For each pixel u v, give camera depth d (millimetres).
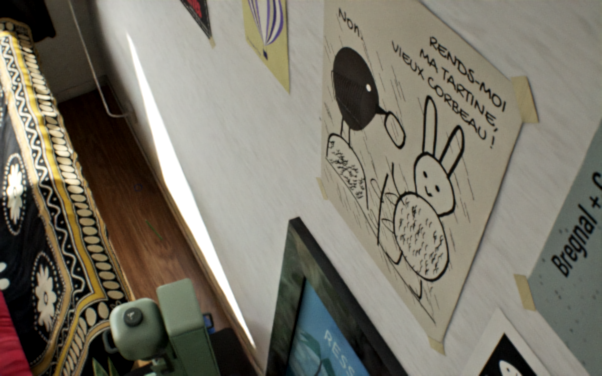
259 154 1174
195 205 2184
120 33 2291
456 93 527
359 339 975
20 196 2208
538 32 411
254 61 990
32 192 2076
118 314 1306
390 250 789
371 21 609
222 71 1186
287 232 1106
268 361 1441
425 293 742
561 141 433
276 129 1023
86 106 3376
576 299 479
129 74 2490
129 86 2642
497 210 541
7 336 1845
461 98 523
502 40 449
